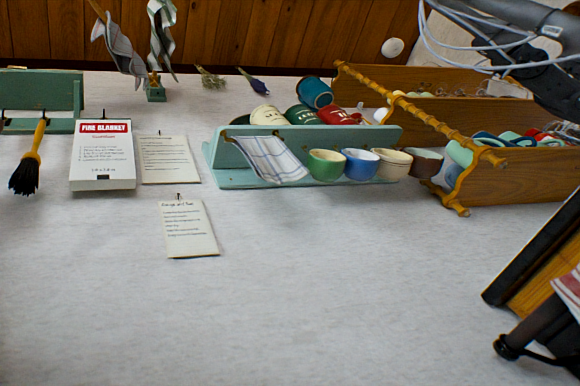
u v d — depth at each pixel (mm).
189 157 911
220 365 485
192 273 611
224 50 1606
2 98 1025
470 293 633
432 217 805
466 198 827
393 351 526
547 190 865
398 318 575
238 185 821
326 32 1644
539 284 554
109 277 589
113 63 1518
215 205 770
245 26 1562
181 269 616
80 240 650
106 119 1020
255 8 1527
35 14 1392
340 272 645
